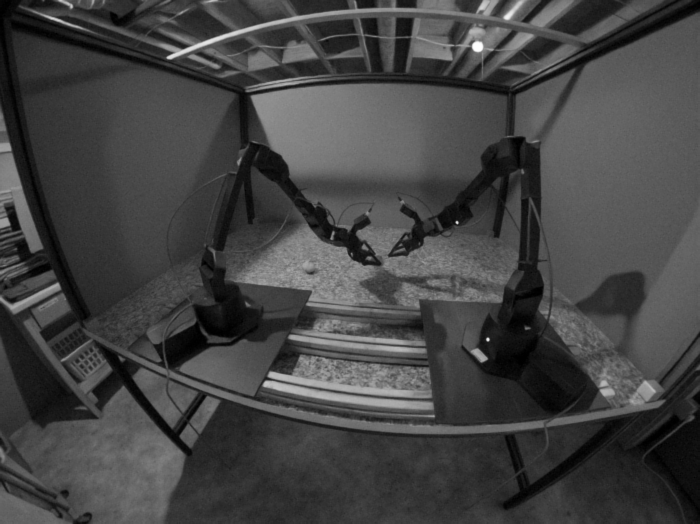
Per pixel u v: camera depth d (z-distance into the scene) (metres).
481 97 1.072
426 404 0.357
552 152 0.771
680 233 0.278
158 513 0.589
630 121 0.375
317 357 0.519
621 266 0.454
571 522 0.510
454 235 1.370
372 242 1.231
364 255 0.732
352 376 0.469
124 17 0.645
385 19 1.105
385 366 0.493
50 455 0.616
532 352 0.366
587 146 0.564
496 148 0.391
